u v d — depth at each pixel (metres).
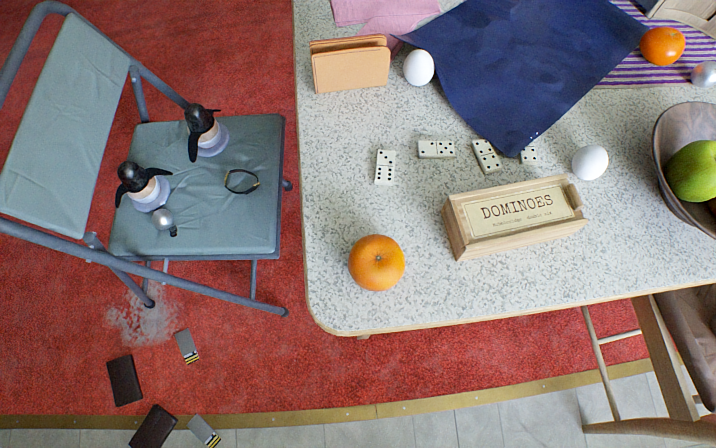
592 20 0.600
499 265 0.446
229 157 0.831
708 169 0.396
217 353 1.121
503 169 0.494
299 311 1.165
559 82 0.545
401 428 1.027
